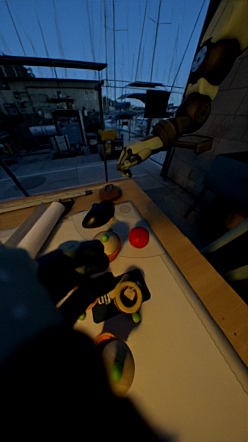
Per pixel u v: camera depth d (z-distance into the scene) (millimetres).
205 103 180
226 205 1370
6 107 3346
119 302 187
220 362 154
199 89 176
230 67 156
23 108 3647
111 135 1114
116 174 2451
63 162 3100
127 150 217
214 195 1520
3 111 3522
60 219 385
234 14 120
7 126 3812
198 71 167
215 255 569
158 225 364
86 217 350
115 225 365
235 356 158
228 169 841
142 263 273
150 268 263
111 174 2452
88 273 61
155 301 215
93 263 63
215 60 150
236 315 194
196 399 132
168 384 141
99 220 349
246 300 786
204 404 128
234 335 175
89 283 64
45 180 2277
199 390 137
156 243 314
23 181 2258
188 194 1870
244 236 425
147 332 182
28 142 4362
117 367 116
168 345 170
